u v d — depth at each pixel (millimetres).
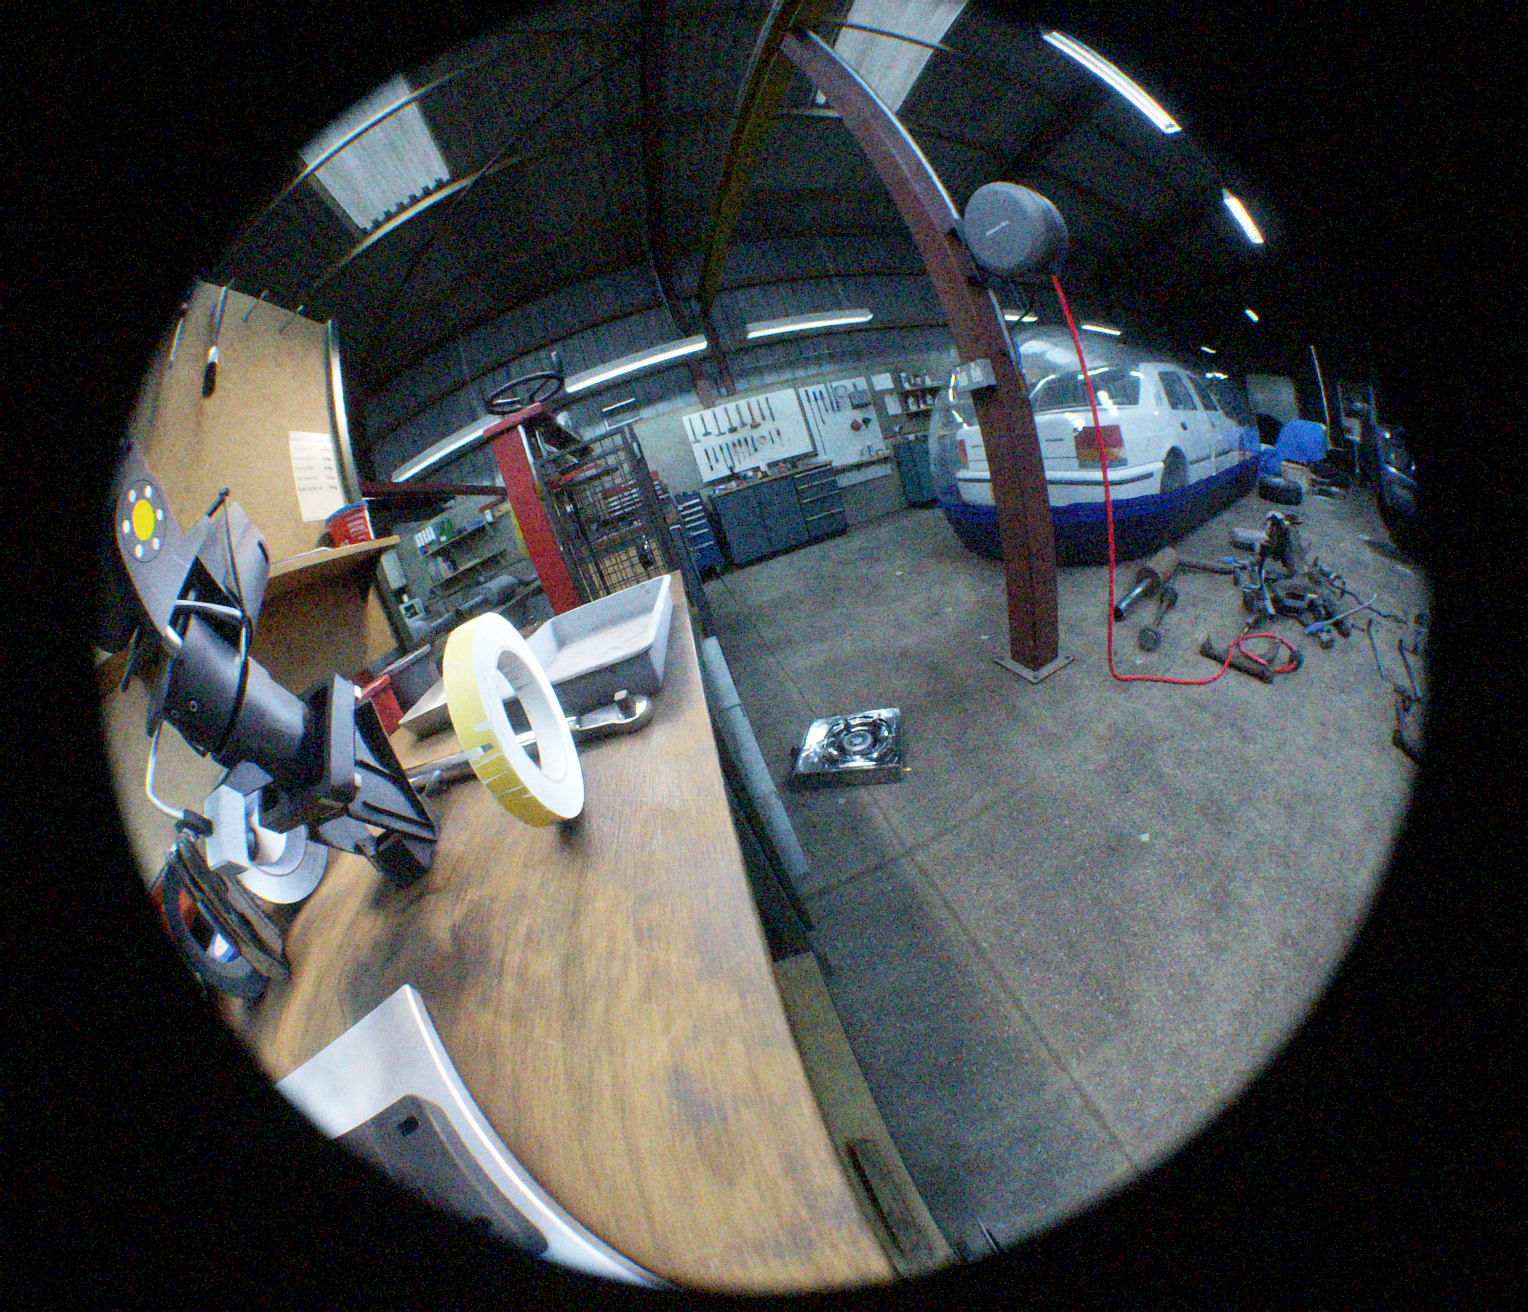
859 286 4440
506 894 155
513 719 310
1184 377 1784
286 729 106
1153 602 1443
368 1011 68
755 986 100
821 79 525
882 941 720
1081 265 4672
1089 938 506
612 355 4164
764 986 99
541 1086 62
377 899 148
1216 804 553
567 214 2557
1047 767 984
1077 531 1896
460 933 129
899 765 1138
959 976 575
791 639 2427
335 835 144
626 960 116
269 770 91
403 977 96
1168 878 501
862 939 741
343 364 2421
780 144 2299
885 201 3322
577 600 1061
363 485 780
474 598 1983
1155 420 1686
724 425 4534
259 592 107
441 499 1342
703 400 4420
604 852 175
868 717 1390
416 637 1208
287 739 105
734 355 4487
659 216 2820
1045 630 1328
